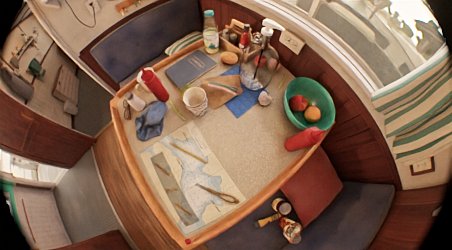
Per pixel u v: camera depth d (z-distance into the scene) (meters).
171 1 0.698
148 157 0.466
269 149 0.479
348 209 0.402
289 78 0.599
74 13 0.294
